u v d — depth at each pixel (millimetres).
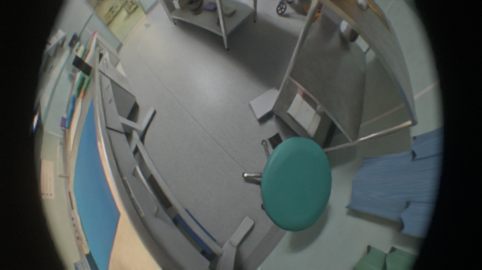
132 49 1610
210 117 1140
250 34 1318
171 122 1169
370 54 578
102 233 140
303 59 565
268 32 1310
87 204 159
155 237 190
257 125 1089
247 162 1035
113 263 121
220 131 1106
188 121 1152
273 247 790
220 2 761
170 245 207
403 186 107
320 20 636
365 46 691
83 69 249
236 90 1172
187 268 186
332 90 518
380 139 333
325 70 544
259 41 1284
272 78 1170
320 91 522
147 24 1738
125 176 234
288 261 538
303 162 412
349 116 482
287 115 938
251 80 1181
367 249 154
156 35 1555
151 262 131
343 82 522
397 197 119
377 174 255
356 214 316
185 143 1112
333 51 569
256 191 981
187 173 1055
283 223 380
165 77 1303
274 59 1216
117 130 316
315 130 861
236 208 966
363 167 353
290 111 907
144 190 272
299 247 548
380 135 273
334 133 902
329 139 948
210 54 1297
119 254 130
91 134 205
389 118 290
